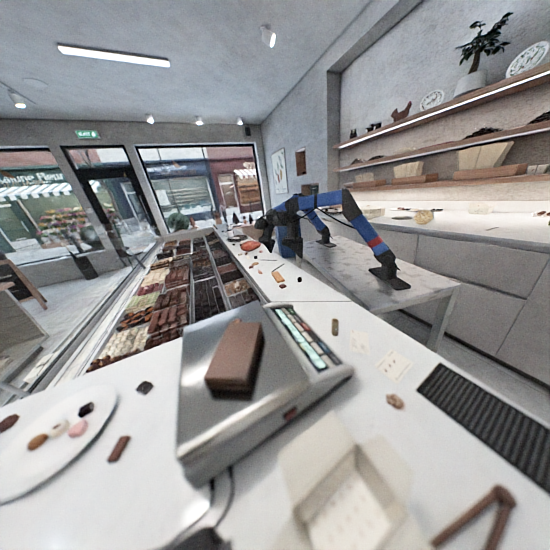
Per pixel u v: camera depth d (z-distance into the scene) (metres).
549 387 1.034
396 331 0.530
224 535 0.246
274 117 3.815
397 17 1.702
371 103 2.192
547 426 0.307
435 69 1.618
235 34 1.888
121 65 2.100
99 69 2.117
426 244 1.350
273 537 0.240
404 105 1.899
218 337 0.438
